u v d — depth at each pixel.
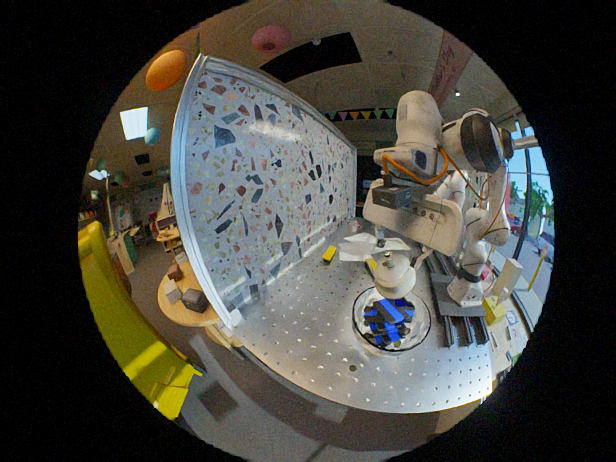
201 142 0.238
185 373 0.244
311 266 0.741
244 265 0.465
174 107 0.678
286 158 0.567
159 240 1.121
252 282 0.507
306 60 0.718
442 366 0.138
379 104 1.621
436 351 0.199
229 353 0.705
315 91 1.447
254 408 0.293
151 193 3.178
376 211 0.247
